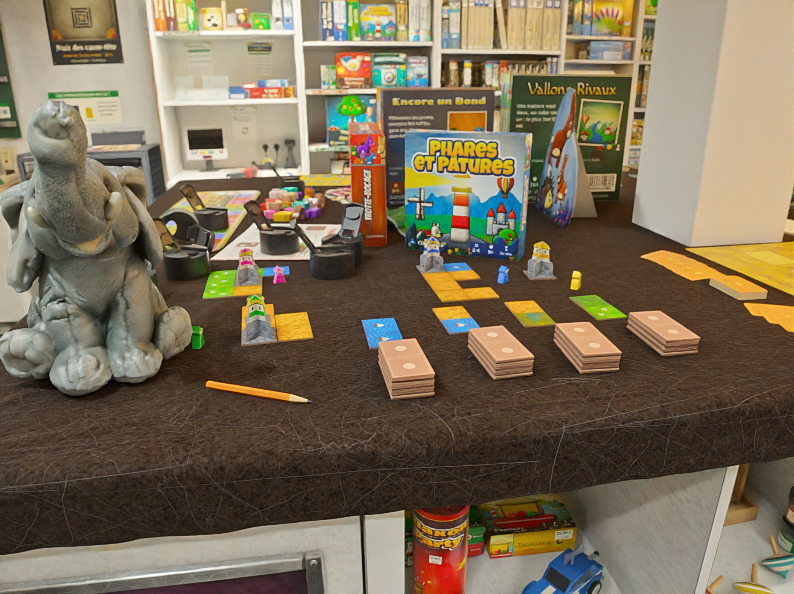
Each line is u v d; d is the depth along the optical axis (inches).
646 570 29.19
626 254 38.80
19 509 17.17
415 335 26.65
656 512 28.06
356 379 22.75
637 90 165.41
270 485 18.36
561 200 46.71
